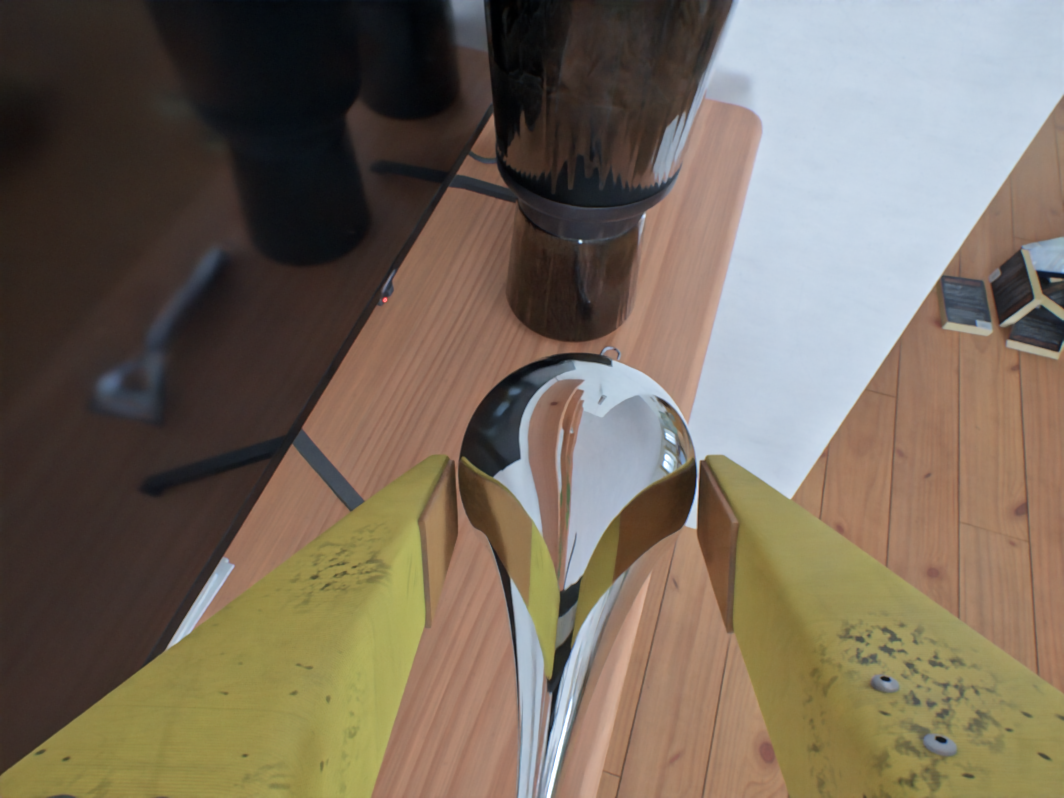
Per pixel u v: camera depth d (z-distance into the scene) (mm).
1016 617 1547
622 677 472
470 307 638
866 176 918
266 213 387
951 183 892
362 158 473
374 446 557
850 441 1781
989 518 1675
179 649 87
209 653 86
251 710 76
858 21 793
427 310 635
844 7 787
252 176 366
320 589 100
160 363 339
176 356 349
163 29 286
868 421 1815
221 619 93
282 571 106
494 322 629
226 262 366
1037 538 1650
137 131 288
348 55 422
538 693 131
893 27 787
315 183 426
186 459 380
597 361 148
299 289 442
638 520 135
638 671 1463
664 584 1565
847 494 1699
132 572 364
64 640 331
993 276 2080
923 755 68
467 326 626
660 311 641
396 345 612
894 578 100
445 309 636
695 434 1410
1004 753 68
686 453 145
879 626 88
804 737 87
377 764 99
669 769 1366
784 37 828
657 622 1519
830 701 79
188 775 67
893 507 1684
